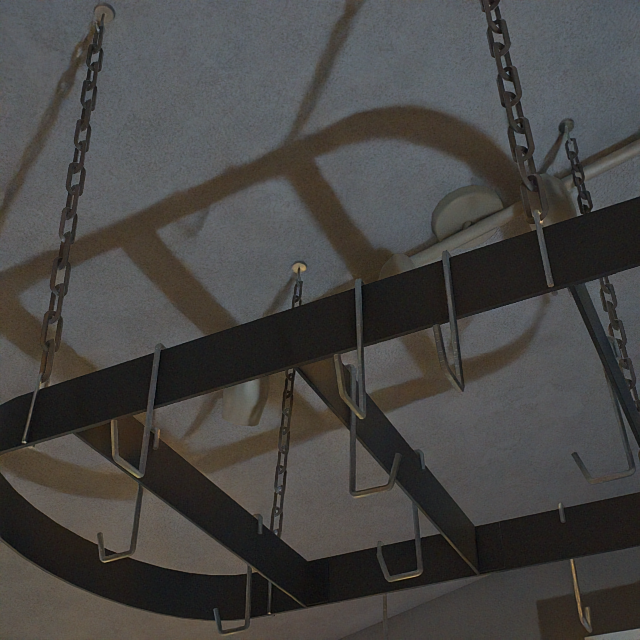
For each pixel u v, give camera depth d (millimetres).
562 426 1962
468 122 1351
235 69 1216
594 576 2251
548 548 967
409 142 1356
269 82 1240
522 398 1862
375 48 1235
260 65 1219
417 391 1778
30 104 1193
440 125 1345
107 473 1768
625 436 700
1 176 1260
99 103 1212
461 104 1326
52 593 2030
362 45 1228
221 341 741
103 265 1405
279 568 1025
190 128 1266
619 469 2134
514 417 1904
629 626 2146
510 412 1888
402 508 2068
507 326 1695
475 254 668
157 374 752
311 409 1753
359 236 1467
